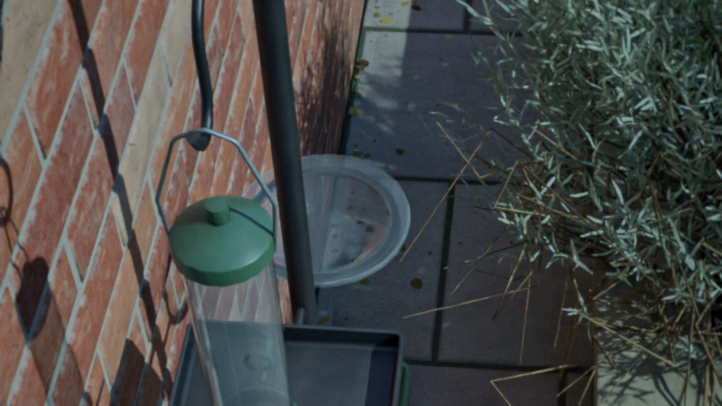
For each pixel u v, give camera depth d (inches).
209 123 35.21
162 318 59.95
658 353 87.11
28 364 43.56
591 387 100.26
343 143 117.34
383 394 50.70
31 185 42.94
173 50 59.29
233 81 71.99
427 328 104.24
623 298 82.62
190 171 63.69
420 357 102.56
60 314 46.46
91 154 49.19
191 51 62.70
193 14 33.56
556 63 84.32
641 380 85.85
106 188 50.73
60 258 46.28
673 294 82.71
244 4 73.64
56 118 44.77
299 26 92.19
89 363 49.80
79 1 46.48
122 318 53.88
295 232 49.79
